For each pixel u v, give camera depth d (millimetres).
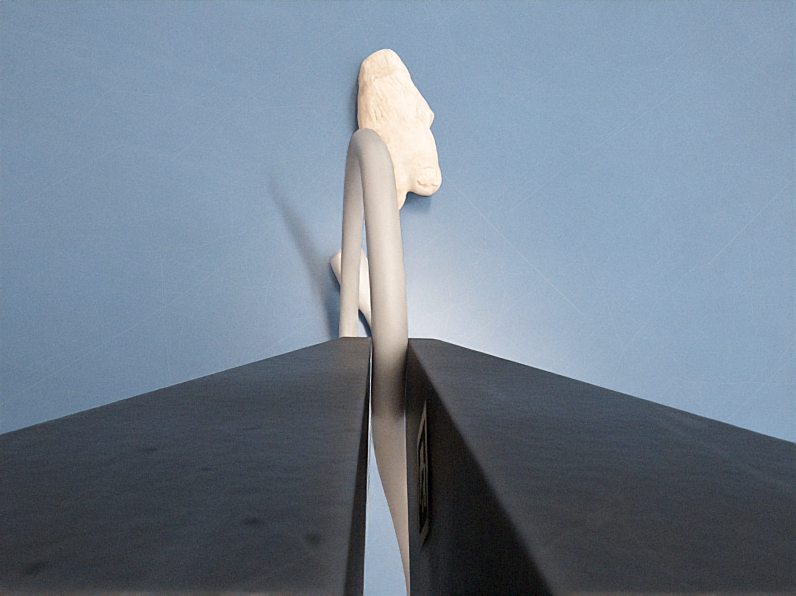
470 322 220
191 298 210
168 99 226
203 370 205
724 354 229
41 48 224
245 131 227
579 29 255
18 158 214
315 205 223
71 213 212
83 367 201
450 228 228
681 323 230
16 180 212
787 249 243
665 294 232
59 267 207
